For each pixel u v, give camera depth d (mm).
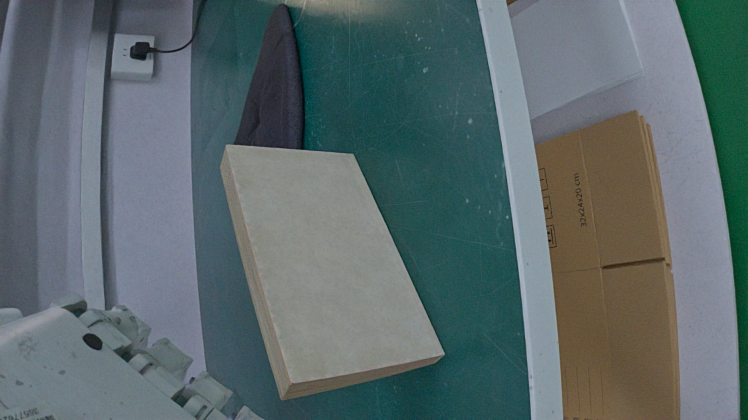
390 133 353
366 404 388
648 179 701
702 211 650
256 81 569
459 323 294
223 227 730
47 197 792
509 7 971
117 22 906
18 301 733
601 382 768
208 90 816
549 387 251
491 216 271
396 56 345
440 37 304
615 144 750
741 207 733
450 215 300
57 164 810
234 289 690
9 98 767
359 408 397
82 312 129
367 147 380
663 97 699
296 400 511
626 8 740
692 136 660
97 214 801
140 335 167
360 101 387
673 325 674
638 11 721
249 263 296
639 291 715
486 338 275
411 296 324
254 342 622
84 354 104
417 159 327
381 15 360
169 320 884
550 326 258
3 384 75
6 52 769
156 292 880
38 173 787
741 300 730
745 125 719
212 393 154
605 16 763
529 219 261
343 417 422
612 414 744
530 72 918
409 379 338
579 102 842
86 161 802
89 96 818
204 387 154
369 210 361
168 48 961
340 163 381
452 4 293
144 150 908
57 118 819
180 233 924
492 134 269
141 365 126
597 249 785
